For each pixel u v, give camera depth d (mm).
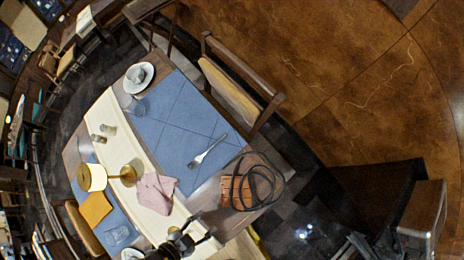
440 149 186
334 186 833
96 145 504
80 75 1451
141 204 449
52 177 1033
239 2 645
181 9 1150
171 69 602
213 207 477
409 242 165
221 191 455
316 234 1093
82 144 500
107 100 559
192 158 513
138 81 529
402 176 363
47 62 725
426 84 188
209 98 870
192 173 501
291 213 1151
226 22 876
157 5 748
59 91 1383
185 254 194
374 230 323
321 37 477
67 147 488
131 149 511
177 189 486
